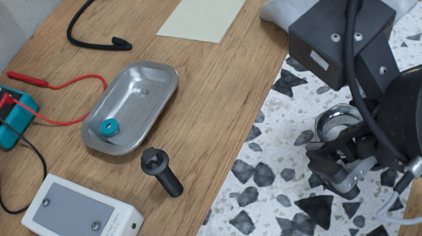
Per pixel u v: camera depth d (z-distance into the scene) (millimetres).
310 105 429
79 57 599
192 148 441
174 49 545
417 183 343
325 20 260
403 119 232
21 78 603
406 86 240
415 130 221
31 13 711
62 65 601
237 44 517
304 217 358
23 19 698
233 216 379
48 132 521
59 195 411
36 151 495
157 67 500
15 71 635
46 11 741
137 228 393
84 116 514
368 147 277
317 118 388
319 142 360
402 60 428
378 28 252
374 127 237
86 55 596
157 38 570
